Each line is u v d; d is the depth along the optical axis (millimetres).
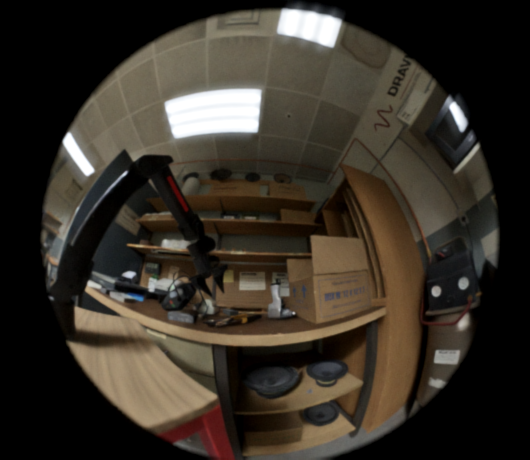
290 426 160
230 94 783
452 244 279
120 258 680
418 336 284
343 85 606
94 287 228
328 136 1254
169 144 1172
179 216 329
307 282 496
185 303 397
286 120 1114
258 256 890
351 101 755
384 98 479
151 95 473
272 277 1039
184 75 439
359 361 407
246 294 953
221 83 649
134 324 173
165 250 788
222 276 423
